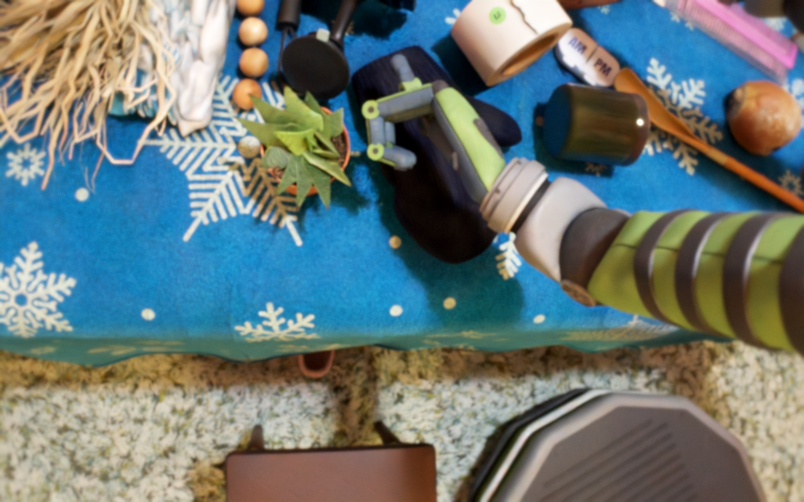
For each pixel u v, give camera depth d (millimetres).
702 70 737
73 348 714
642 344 1003
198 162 596
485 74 615
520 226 450
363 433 1200
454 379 1255
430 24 674
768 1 463
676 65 730
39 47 523
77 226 562
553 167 669
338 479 771
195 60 599
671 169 698
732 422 1356
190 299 575
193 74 584
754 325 290
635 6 736
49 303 550
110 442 1107
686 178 700
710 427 1068
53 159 543
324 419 1197
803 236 267
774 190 708
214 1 594
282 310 594
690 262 322
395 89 606
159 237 575
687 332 883
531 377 1286
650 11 738
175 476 1122
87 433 1104
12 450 1068
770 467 1361
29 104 548
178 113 588
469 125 464
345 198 617
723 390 1368
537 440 1020
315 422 1185
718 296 306
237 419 1160
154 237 574
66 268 554
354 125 634
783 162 736
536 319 655
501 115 625
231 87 617
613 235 417
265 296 587
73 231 561
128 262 566
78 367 1121
